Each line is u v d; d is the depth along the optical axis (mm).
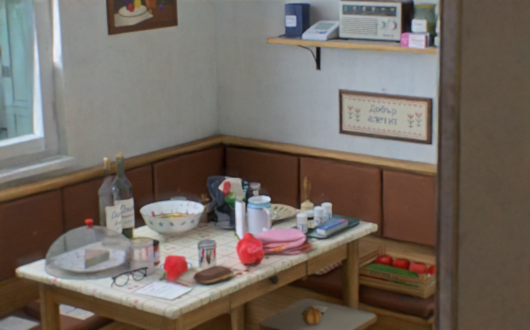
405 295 4190
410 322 4147
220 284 3453
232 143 5007
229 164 4991
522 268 959
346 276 4087
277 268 3617
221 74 5023
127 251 3616
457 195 988
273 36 4794
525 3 912
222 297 3525
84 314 4078
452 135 978
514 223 955
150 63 4694
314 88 4708
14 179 4153
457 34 957
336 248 4006
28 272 3630
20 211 4144
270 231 3822
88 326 4019
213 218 4155
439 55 969
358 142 4617
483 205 971
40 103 4293
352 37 4397
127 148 4648
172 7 4740
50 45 4319
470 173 972
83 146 4454
